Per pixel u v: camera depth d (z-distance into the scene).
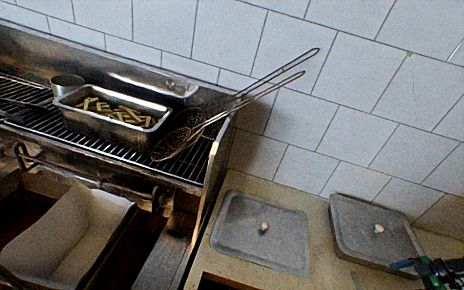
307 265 0.746
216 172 0.743
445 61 0.660
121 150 0.756
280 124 0.862
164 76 0.825
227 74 0.798
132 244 0.867
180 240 0.739
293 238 0.819
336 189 0.974
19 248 0.563
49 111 0.864
